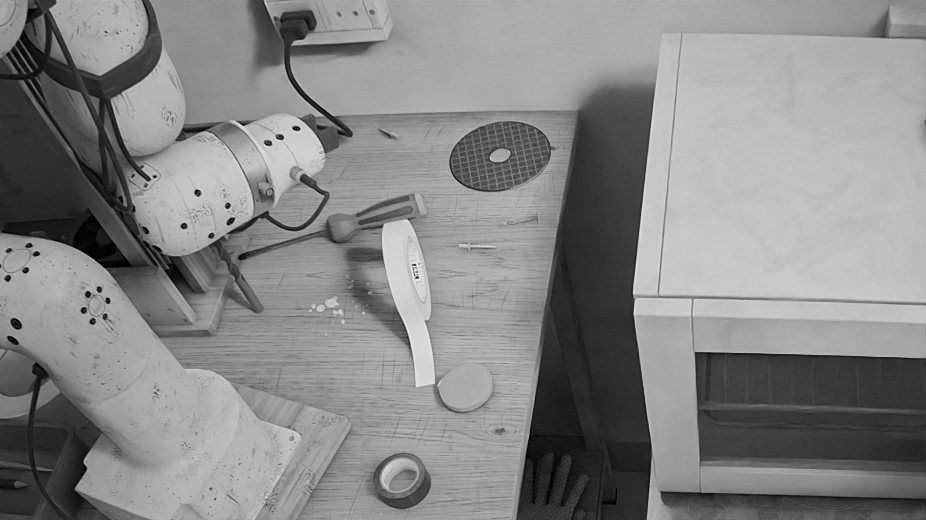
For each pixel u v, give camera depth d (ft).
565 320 4.100
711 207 2.409
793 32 3.020
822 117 2.576
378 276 2.954
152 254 2.664
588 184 3.681
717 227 2.375
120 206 2.013
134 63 1.746
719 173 2.469
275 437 2.592
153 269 2.614
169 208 2.064
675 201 2.420
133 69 1.757
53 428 2.510
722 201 2.419
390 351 2.811
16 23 1.460
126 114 1.828
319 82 3.222
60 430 2.518
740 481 2.988
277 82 3.216
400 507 2.548
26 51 2.004
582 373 4.466
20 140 2.539
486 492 2.579
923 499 3.117
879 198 2.424
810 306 2.256
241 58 3.113
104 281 1.854
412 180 3.161
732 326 2.274
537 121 3.294
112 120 1.805
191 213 2.108
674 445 2.799
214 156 2.130
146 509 2.226
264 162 2.217
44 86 1.854
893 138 2.535
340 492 2.582
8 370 2.666
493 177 3.151
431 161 3.204
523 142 3.232
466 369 2.726
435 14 2.975
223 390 2.392
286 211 3.105
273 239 3.044
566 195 3.163
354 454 2.640
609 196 3.739
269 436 2.566
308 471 2.557
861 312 2.247
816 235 2.361
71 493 2.514
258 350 2.822
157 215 2.059
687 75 2.667
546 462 5.022
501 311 2.878
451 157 3.203
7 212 2.818
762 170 2.474
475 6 2.949
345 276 2.957
